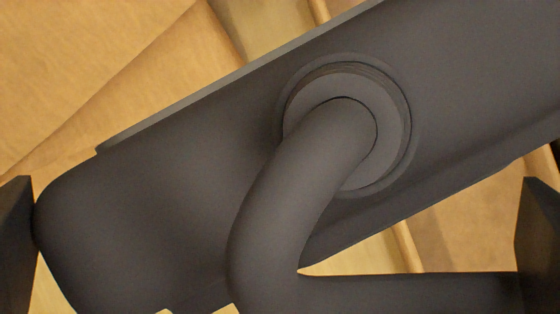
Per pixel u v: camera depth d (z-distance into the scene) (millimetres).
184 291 116
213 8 396
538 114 112
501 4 108
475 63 109
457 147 111
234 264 82
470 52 109
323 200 81
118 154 115
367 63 103
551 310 113
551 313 113
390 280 108
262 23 397
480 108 109
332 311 98
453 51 109
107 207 114
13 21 373
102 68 377
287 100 104
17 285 118
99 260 114
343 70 94
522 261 125
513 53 108
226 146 112
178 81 387
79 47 375
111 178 114
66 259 117
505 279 126
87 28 373
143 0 370
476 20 108
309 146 81
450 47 109
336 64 101
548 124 118
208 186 112
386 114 92
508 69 108
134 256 114
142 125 123
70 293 119
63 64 376
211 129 112
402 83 103
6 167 380
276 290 83
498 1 108
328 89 92
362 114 87
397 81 103
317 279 98
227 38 387
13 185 121
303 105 92
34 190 395
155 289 115
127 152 115
